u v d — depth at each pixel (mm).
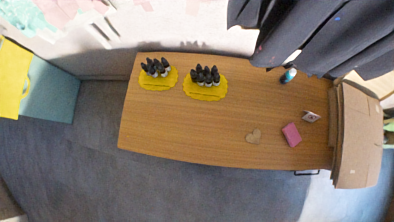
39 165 998
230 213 834
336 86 454
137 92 568
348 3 107
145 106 556
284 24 179
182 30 456
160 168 914
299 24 164
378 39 102
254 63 326
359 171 310
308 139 488
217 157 509
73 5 167
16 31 251
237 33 431
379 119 343
